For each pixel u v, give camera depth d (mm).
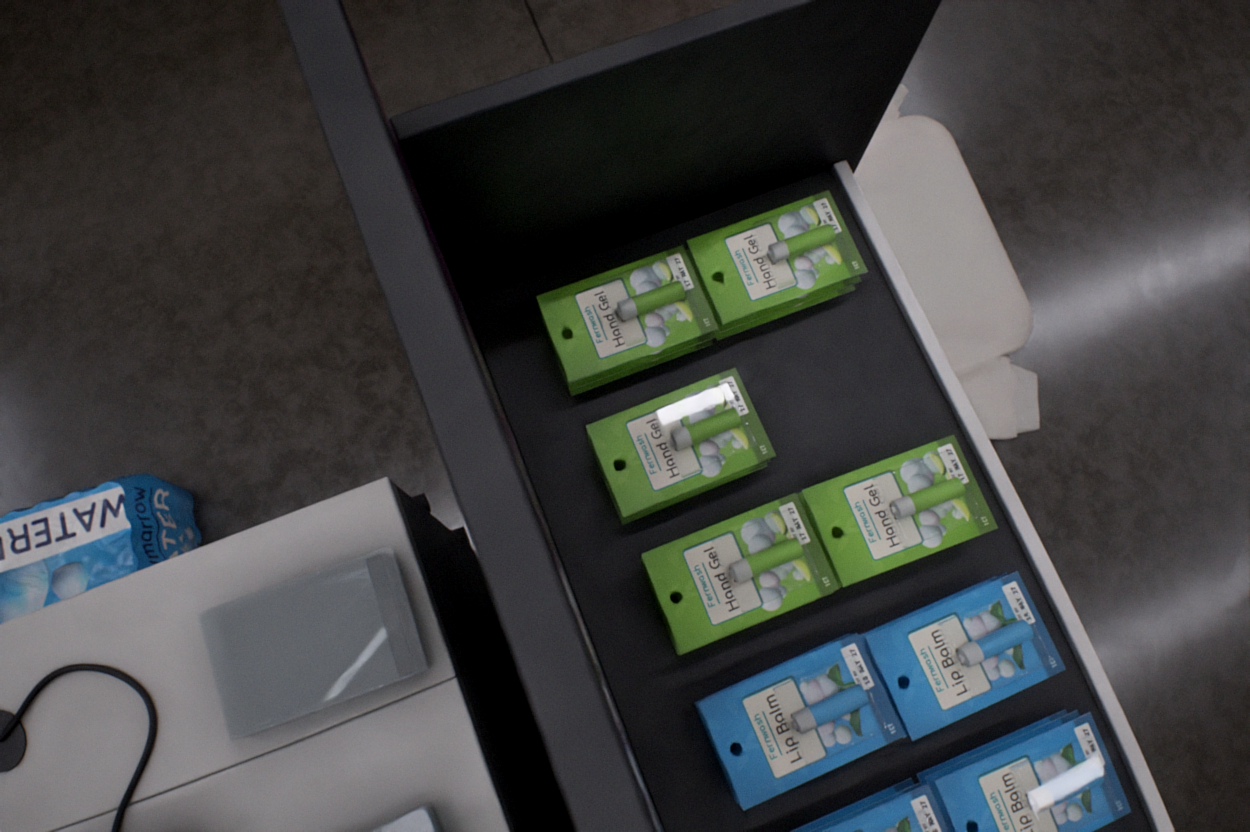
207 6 1957
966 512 652
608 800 259
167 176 1853
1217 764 1619
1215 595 1698
